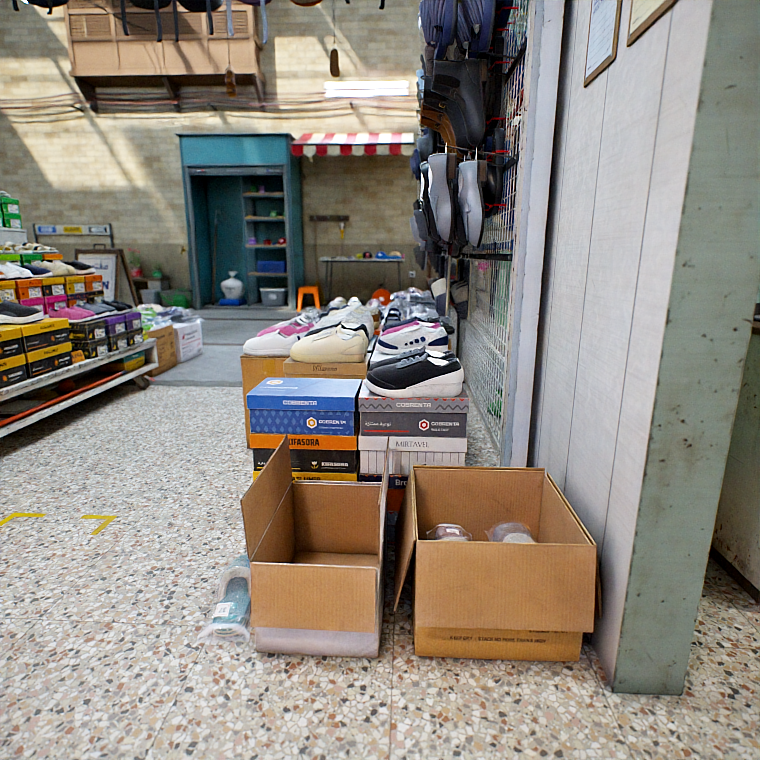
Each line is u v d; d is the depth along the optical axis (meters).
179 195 7.512
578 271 1.163
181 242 7.685
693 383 0.779
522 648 0.995
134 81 6.970
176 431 2.290
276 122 7.190
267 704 0.905
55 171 7.519
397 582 1.031
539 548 0.932
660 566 0.861
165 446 2.112
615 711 0.894
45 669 0.980
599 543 1.013
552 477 1.340
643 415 0.835
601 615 0.978
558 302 1.312
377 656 1.007
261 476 1.053
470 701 0.913
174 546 1.392
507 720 0.876
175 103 7.075
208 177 7.398
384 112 7.084
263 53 6.977
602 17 1.027
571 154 1.226
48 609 1.144
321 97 6.938
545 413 1.416
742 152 0.695
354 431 1.333
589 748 0.827
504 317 1.864
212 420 2.442
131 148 7.381
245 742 0.835
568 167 1.248
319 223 7.508
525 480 1.265
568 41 1.264
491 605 0.941
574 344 1.182
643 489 0.827
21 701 0.910
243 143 6.588
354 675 0.968
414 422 1.303
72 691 0.931
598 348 1.035
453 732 0.854
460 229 1.707
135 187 7.517
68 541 1.414
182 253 7.726
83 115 7.302
